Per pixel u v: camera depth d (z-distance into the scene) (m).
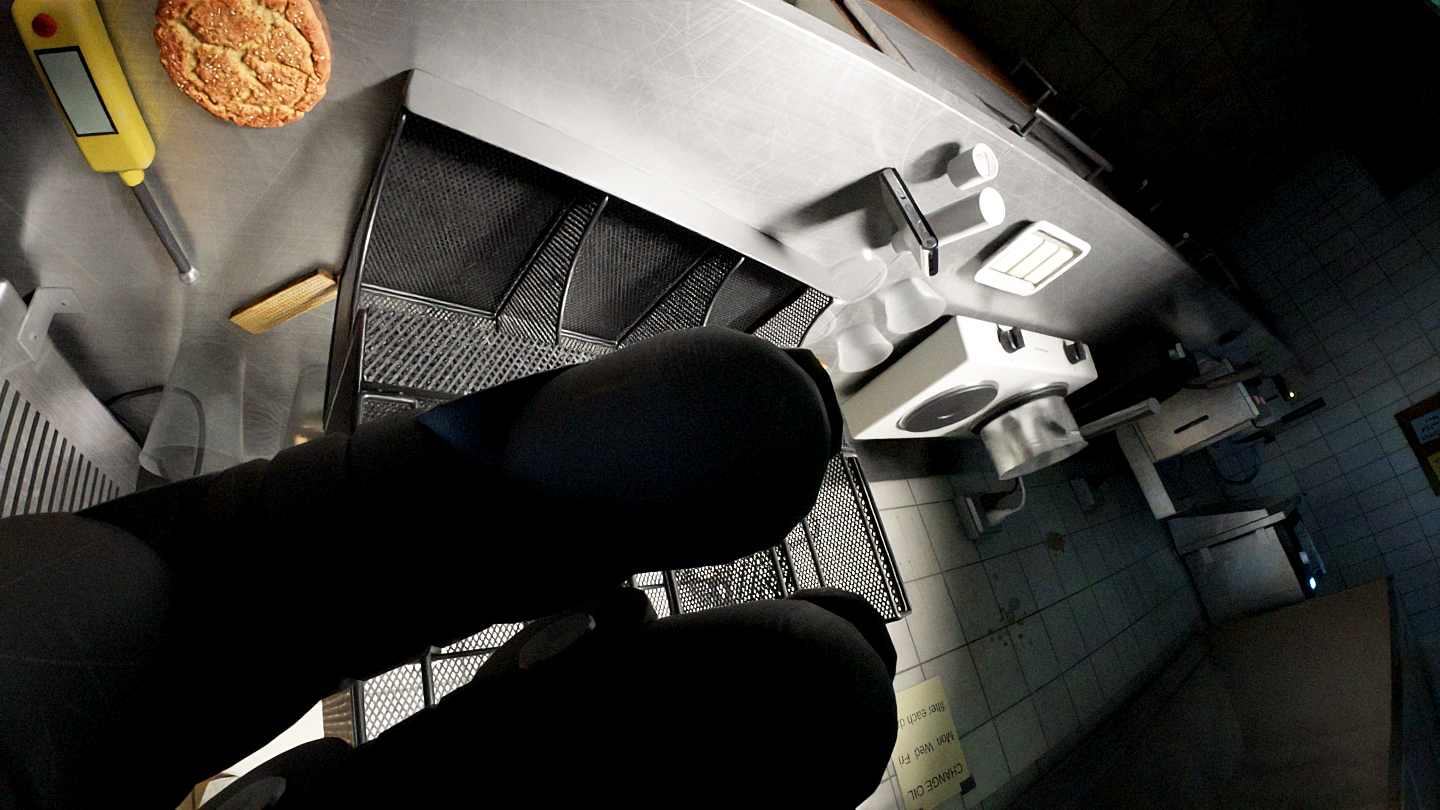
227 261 0.335
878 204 0.464
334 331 0.358
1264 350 1.338
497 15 0.252
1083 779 0.939
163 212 0.282
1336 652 1.152
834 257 0.521
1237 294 1.442
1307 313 1.968
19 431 0.269
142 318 0.348
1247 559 1.487
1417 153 1.360
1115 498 1.609
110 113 0.201
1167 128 1.632
